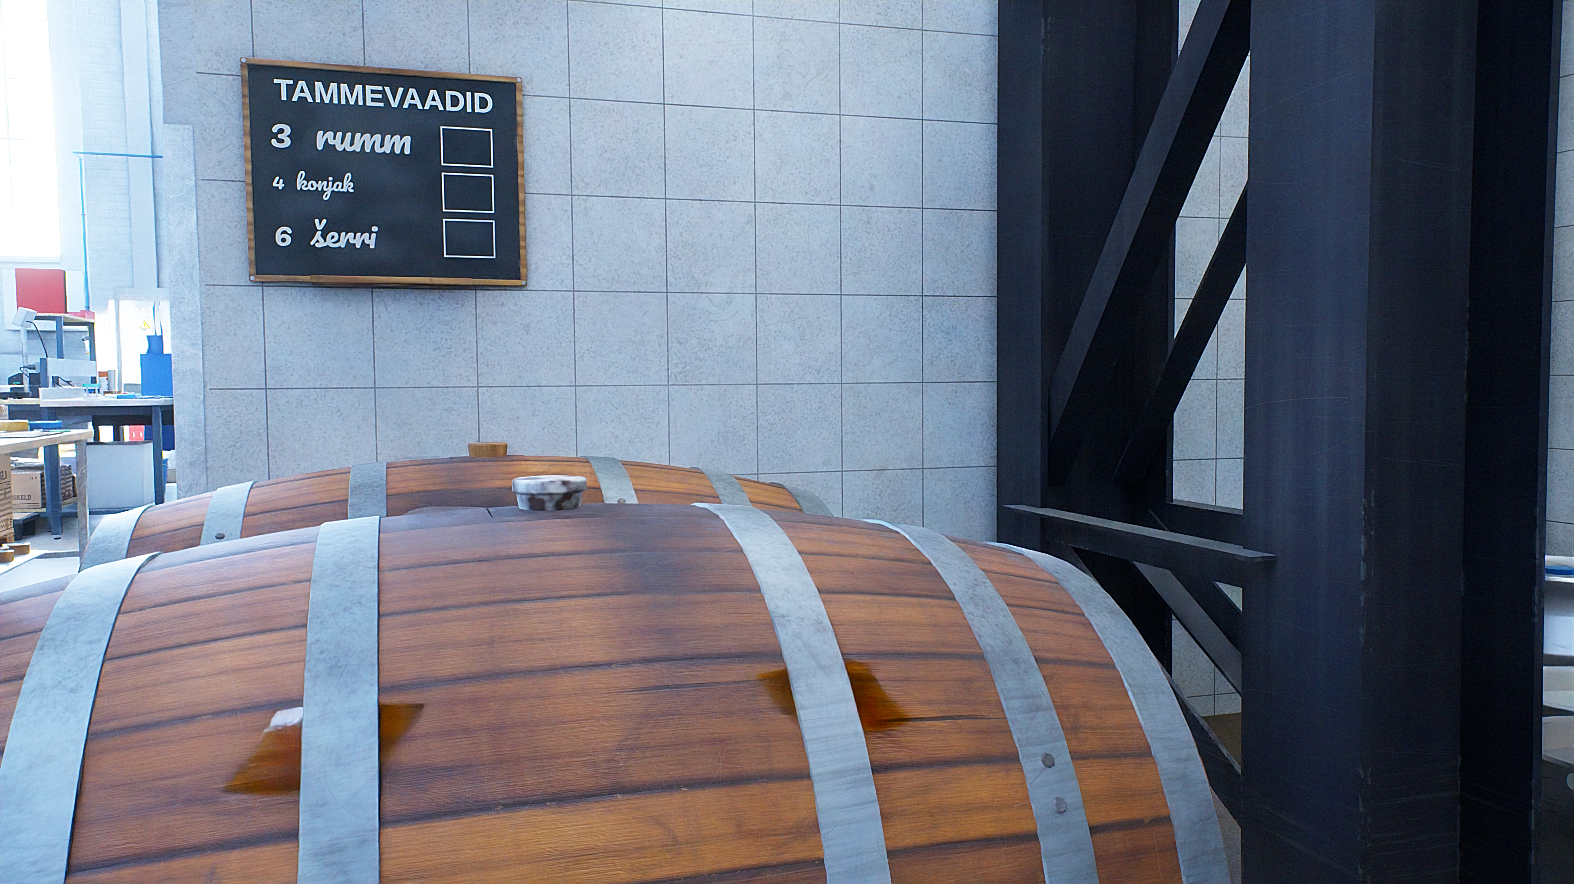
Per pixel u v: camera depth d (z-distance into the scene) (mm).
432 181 2504
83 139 12100
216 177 2396
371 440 2505
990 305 2912
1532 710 1947
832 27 2759
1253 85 2040
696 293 2694
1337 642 1888
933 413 2881
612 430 2653
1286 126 1967
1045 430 2737
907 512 2873
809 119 2753
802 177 2755
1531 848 1958
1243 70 3091
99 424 8992
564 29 2581
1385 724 2024
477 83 2521
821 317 2785
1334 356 1878
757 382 2747
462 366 2552
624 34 2620
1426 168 1993
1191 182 2370
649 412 2676
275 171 2415
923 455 2879
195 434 2405
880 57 2797
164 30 2358
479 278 2541
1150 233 2427
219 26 2386
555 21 2575
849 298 2803
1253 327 2051
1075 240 2882
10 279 12630
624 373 2655
